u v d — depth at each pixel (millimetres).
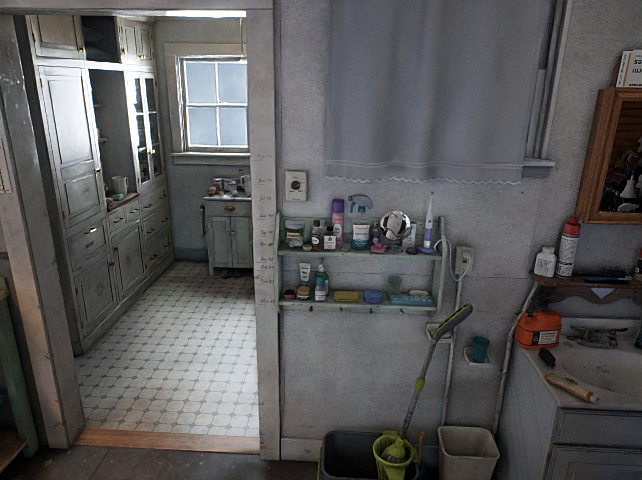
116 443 2456
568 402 1616
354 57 1687
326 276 1976
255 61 1758
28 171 2042
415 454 2034
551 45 1742
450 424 2256
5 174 1954
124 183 3919
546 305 1921
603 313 2026
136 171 4026
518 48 1643
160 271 4606
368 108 1698
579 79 1732
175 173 4705
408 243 1933
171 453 2400
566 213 1895
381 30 1628
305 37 1740
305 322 2124
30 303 2152
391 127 1771
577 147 1810
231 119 4553
